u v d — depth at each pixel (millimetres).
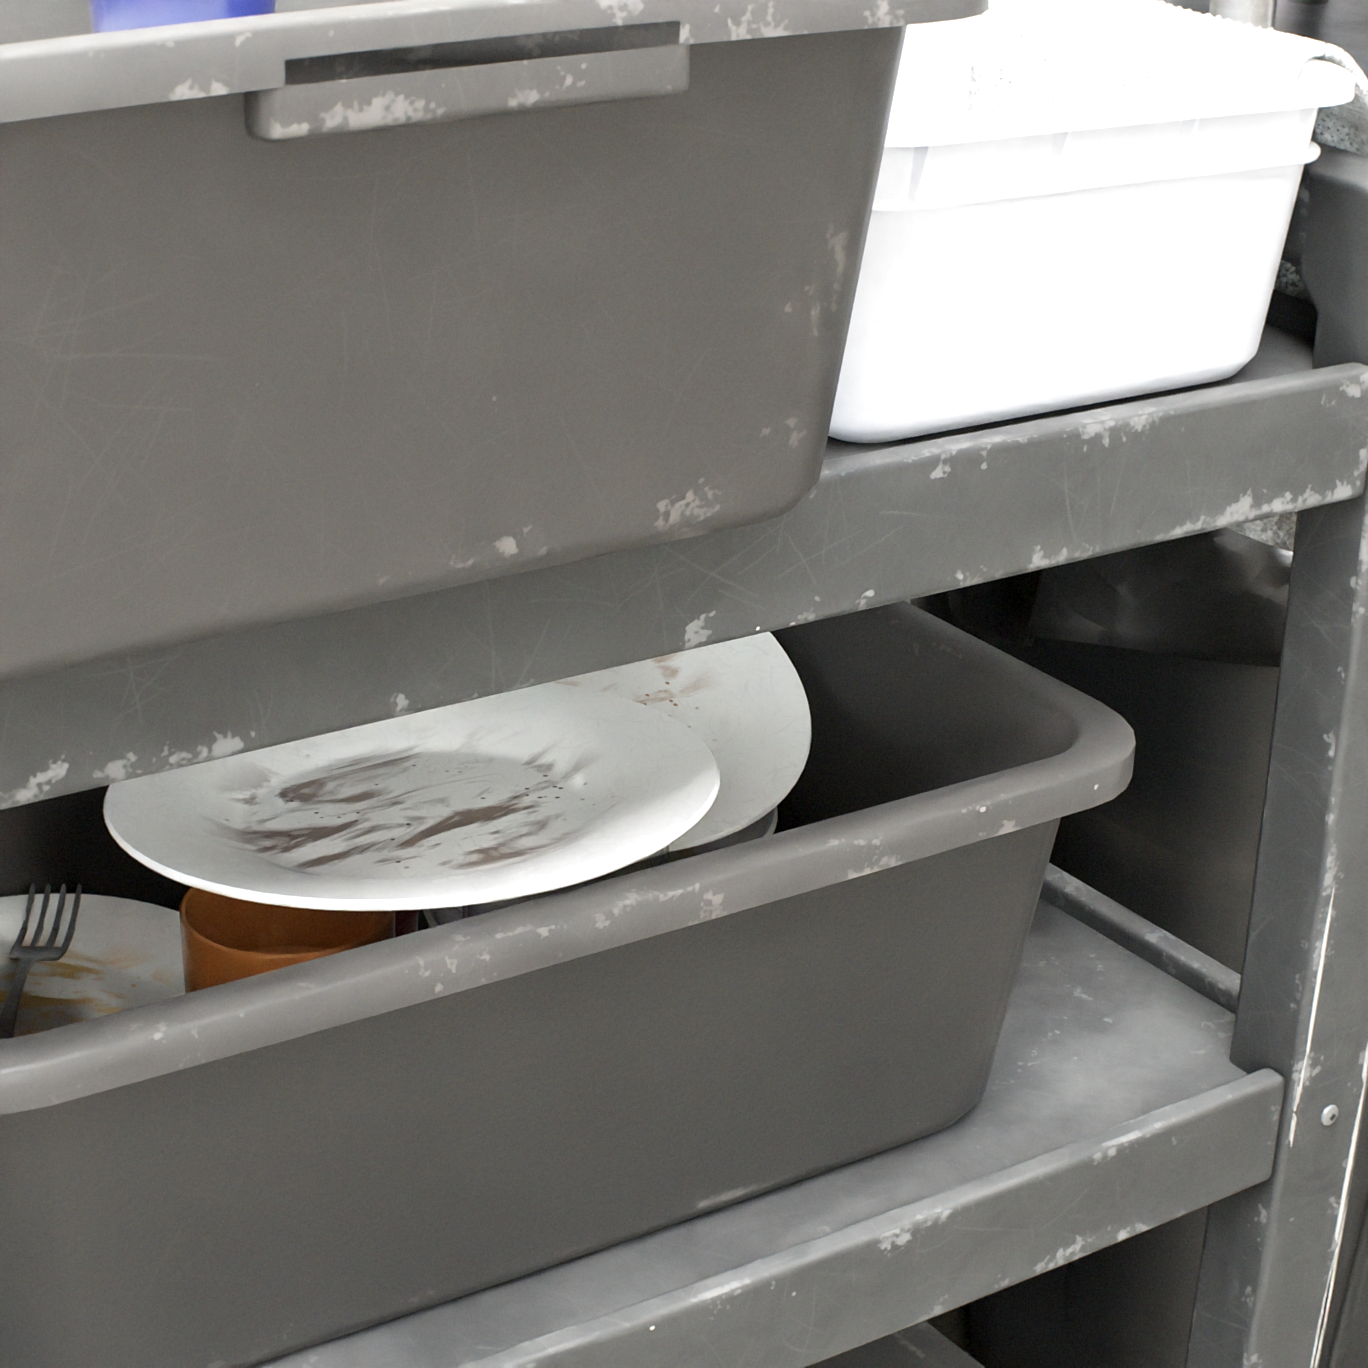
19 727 818
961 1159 1178
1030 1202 1151
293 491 787
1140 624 1349
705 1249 1114
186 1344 998
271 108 708
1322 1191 1263
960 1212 1129
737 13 776
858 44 829
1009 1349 1671
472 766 1130
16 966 1204
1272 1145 1233
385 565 816
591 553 860
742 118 818
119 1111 932
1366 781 1173
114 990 1188
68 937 1213
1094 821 1478
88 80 677
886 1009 1128
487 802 1094
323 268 761
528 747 1140
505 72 741
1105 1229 1186
